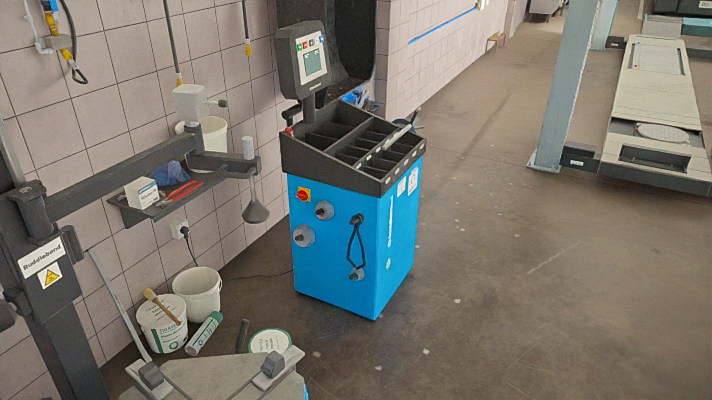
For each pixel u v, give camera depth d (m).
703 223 3.215
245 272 2.766
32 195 1.042
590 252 2.938
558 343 2.319
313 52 2.119
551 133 3.743
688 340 2.338
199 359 1.402
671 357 2.248
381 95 4.052
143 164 1.295
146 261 2.280
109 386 2.102
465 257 2.892
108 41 1.838
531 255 2.911
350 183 2.078
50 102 1.702
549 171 3.834
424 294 2.612
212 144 2.145
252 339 1.509
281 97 2.909
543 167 3.879
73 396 1.358
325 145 2.273
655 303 2.558
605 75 6.107
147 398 1.287
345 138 2.246
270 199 3.075
